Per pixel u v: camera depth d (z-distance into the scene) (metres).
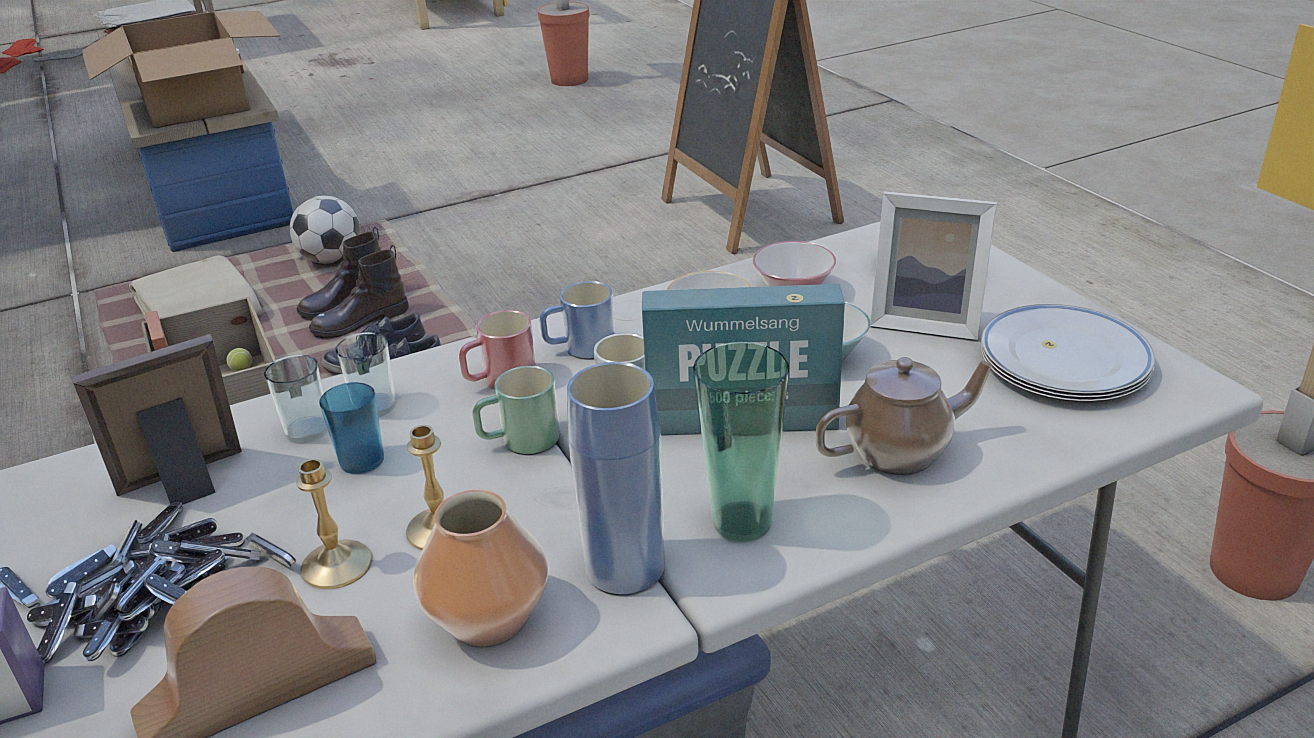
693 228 3.791
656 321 1.455
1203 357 3.001
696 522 1.397
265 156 3.799
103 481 1.519
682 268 3.552
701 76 3.696
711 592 1.293
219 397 1.480
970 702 2.070
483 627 1.177
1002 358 1.630
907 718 2.045
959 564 2.376
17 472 1.545
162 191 3.698
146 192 4.250
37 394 3.090
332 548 1.337
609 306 1.699
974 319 1.712
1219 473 2.592
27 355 3.269
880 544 1.349
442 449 1.548
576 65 5.028
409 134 4.649
